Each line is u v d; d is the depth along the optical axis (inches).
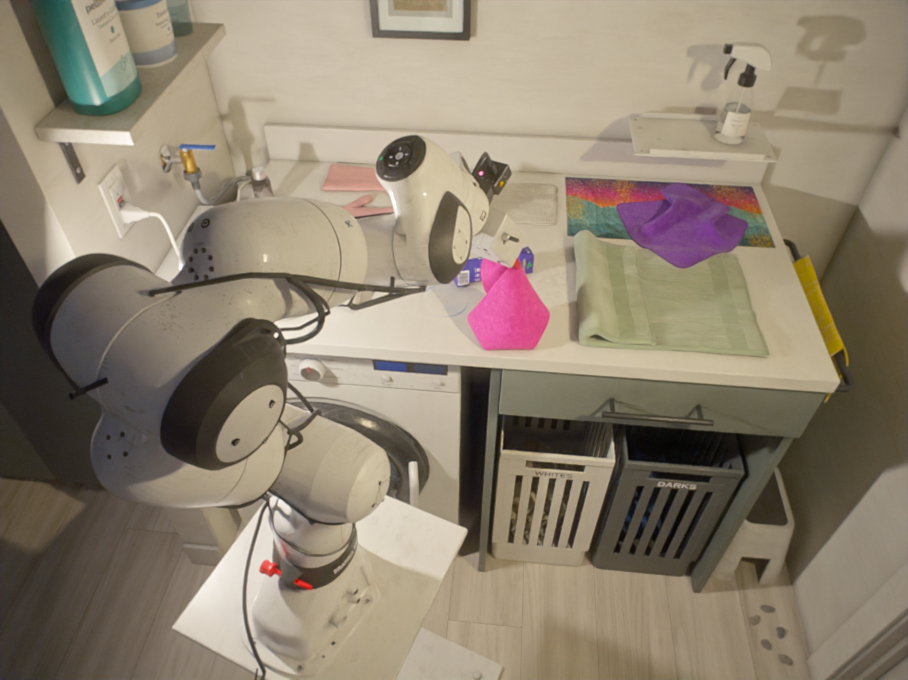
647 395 49.61
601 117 60.86
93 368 19.50
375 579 42.20
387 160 31.96
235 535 76.70
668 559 70.55
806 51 54.94
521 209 59.92
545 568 73.94
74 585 73.03
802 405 48.56
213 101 63.15
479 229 36.81
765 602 71.02
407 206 31.63
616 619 69.95
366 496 30.49
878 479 57.61
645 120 58.12
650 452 83.53
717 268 53.65
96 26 37.38
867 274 61.68
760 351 47.20
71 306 20.08
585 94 59.52
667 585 72.44
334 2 56.32
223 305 20.54
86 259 21.12
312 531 33.57
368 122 63.72
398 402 56.38
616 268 53.50
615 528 67.37
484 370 86.38
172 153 56.18
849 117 58.36
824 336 51.87
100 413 67.90
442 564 42.86
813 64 55.60
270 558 43.25
